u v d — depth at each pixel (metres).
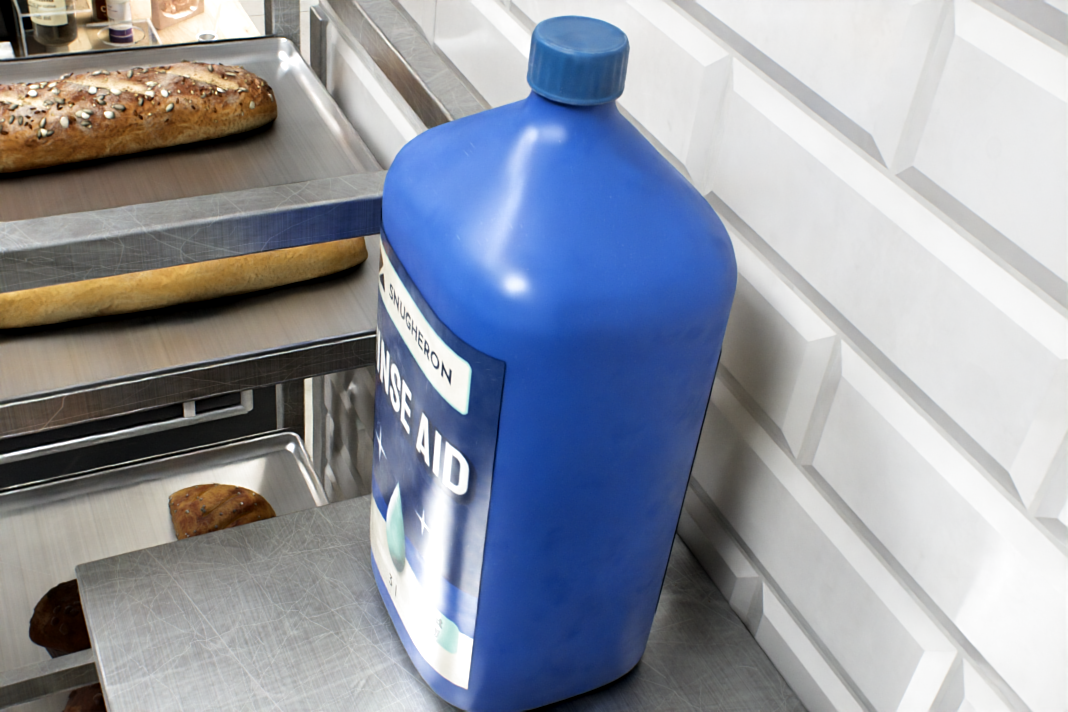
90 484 1.213
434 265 0.447
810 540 0.559
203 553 0.626
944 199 0.445
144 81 0.869
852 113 0.478
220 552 0.628
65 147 0.844
